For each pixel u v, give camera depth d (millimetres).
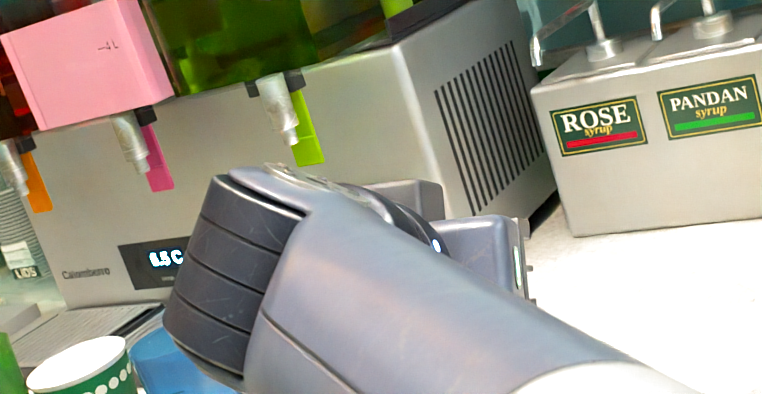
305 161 998
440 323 261
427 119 987
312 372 283
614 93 1009
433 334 258
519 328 252
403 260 296
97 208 1251
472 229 457
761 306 818
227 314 343
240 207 345
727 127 965
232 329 343
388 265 293
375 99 991
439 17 1042
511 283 453
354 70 991
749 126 955
